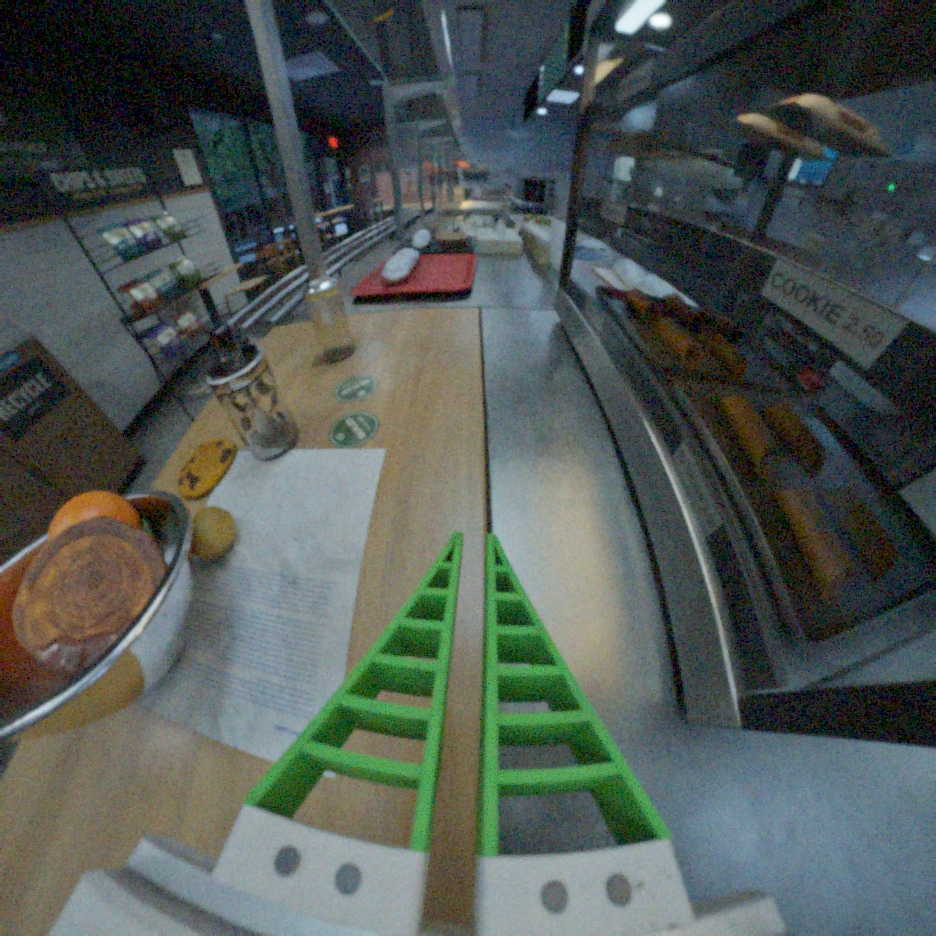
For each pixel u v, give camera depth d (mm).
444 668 68
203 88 1289
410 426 340
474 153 4687
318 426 346
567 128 4063
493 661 70
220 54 1036
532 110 2336
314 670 181
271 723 151
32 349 655
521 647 82
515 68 1949
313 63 1513
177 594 141
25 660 89
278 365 449
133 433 1656
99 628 97
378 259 892
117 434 1187
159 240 886
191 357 2238
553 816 117
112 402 1436
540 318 525
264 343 515
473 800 127
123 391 1525
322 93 2192
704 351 346
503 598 93
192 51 906
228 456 306
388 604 218
